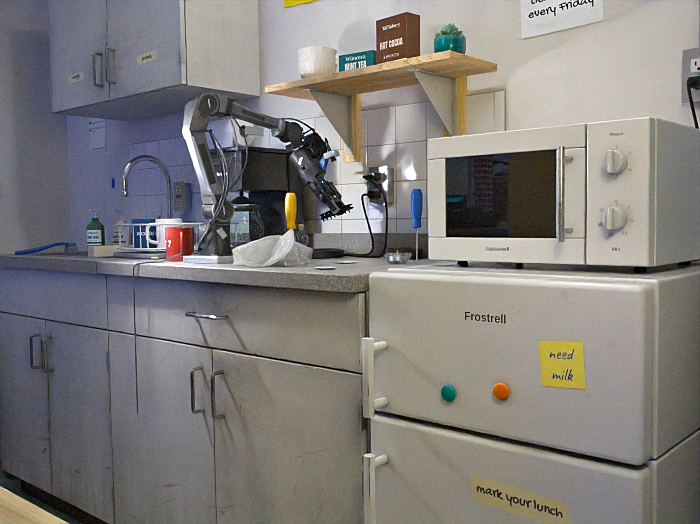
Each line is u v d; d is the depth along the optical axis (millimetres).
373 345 1403
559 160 1290
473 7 1961
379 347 1418
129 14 2444
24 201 3321
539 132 1360
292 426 1656
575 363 1178
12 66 3263
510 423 1264
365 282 1510
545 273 1310
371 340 1396
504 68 1909
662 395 1178
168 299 1954
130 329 2088
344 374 1540
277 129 2067
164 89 2369
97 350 2218
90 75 2632
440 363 1355
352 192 2274
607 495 1154
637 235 1249
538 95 1849
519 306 1240
